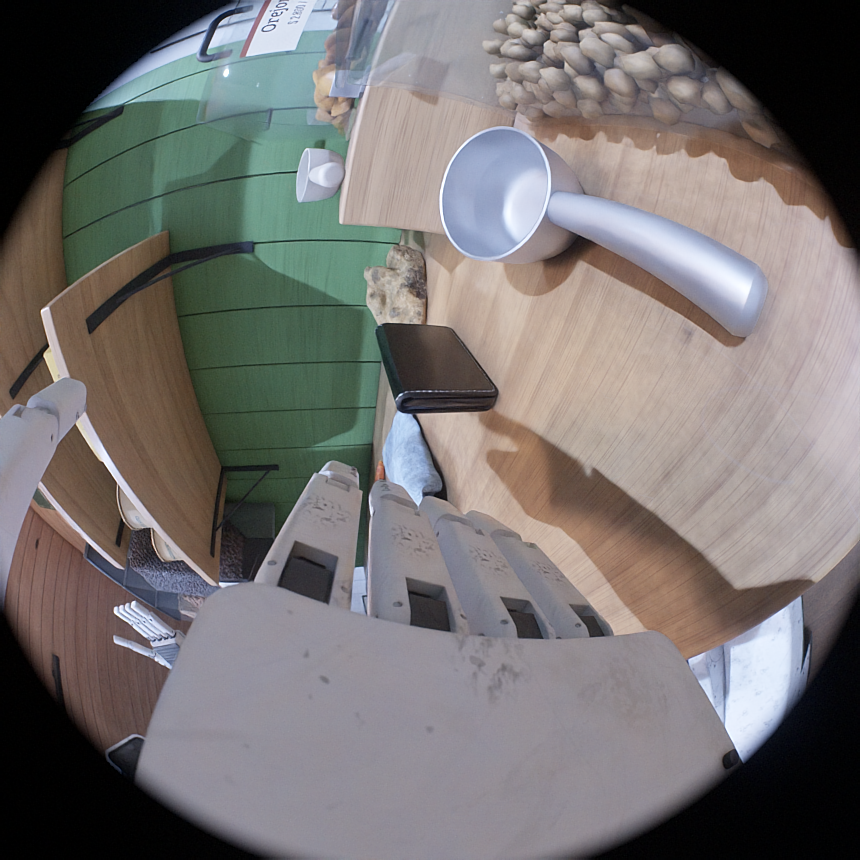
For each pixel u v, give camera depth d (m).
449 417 0.272
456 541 0.078
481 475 0.219
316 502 0.064
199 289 0.367
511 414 0.180
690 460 0.074
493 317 0.193
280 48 0.057
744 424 0.054
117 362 0.222
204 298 0.380
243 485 0.700
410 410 0.180
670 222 0.050
